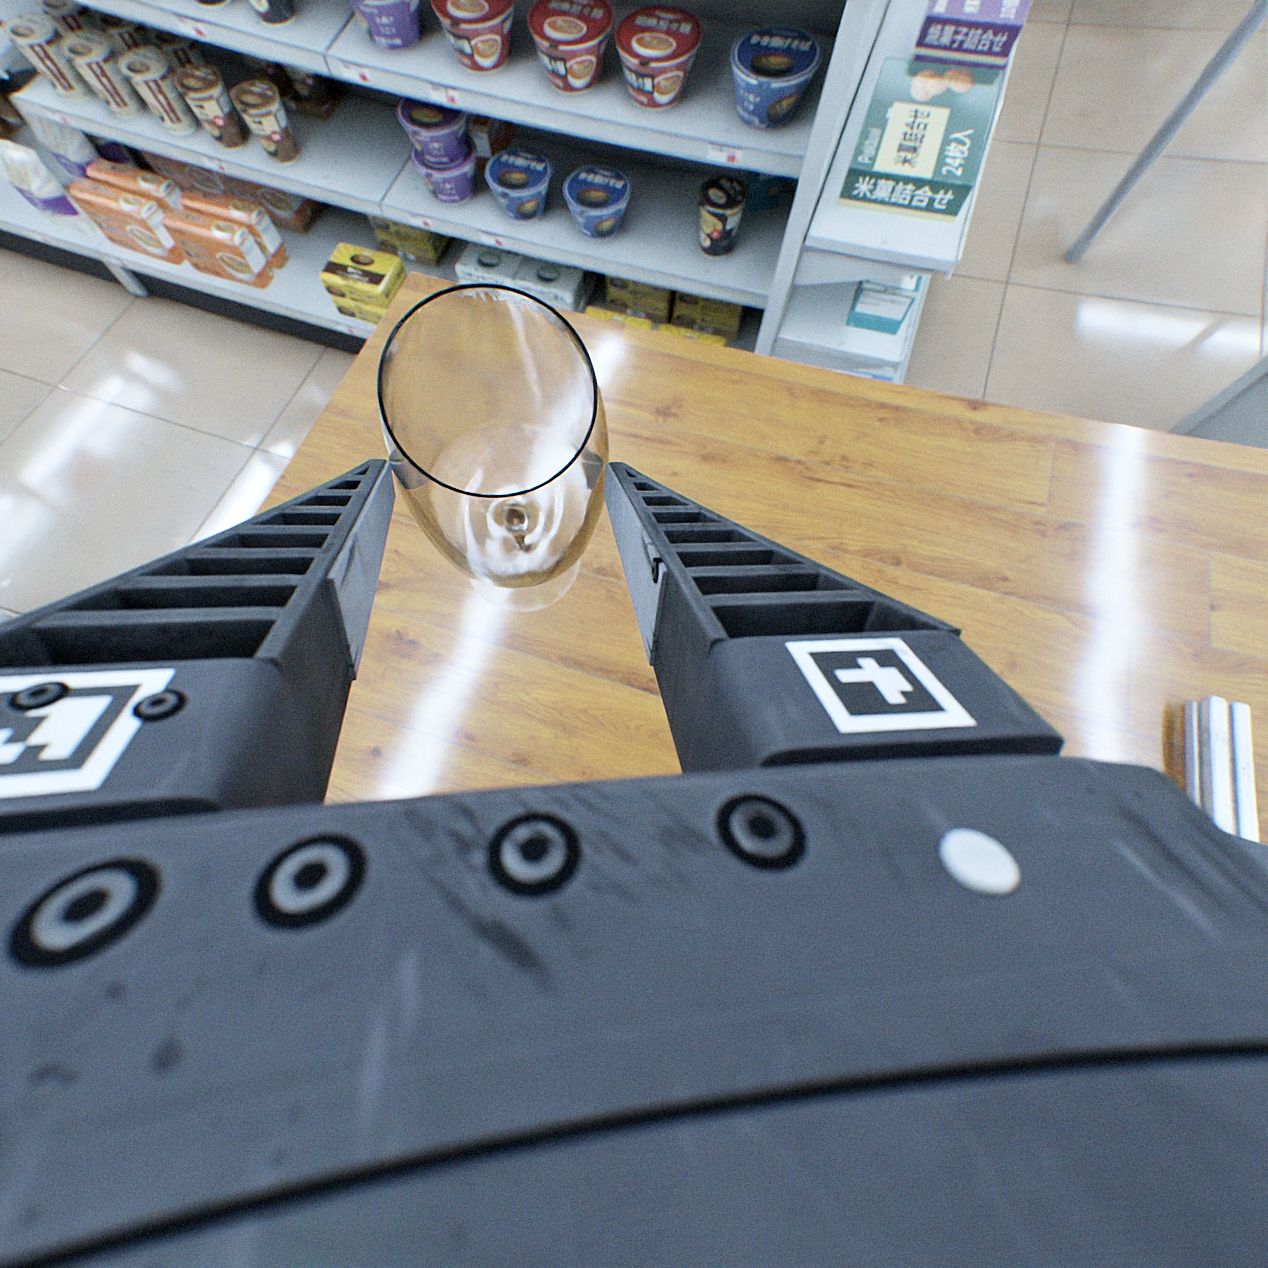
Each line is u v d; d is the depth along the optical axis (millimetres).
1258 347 1737
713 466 799
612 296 1635
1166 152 2037
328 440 830
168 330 1880
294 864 52
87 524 1623
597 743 662
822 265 1111
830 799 62
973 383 1730
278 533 119
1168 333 1769
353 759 662
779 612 106
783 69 1025
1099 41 2254
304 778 92
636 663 696
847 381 846
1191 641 691
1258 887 60
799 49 1041
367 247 1786
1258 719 658
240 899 50
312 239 1801
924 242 1051
